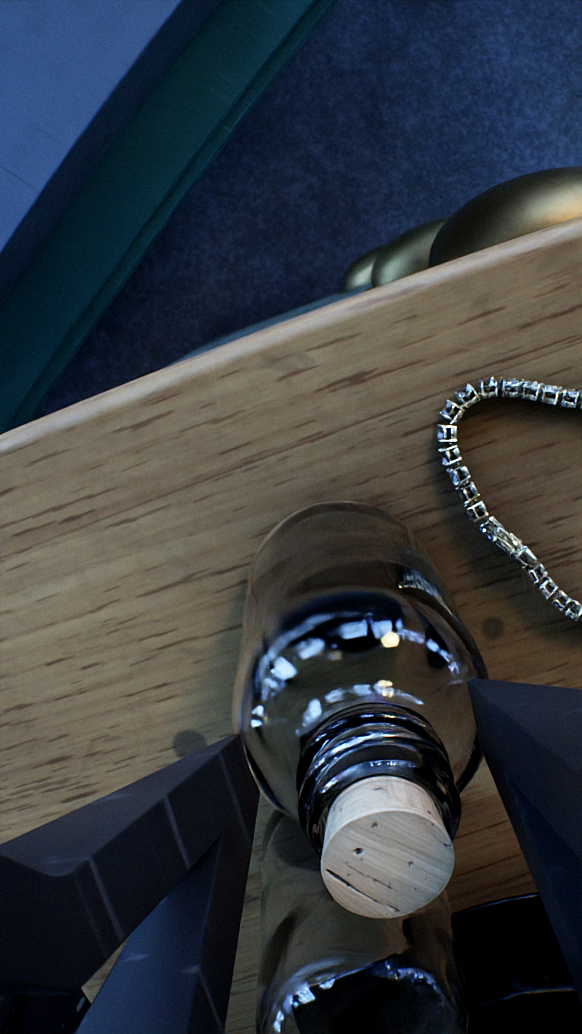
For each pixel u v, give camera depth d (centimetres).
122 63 65.3
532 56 94.2
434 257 31.1
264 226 99.2
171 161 76.8
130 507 19.0
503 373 18.3
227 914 10.7
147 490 18.9
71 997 58.7
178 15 65.8
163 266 100.2
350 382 18.3
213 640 19.7
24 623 19.6
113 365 103.0
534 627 19.7
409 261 50.9
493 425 18.6
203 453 18.7
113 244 78.6
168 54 71.3
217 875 10.7
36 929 6.8
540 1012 21.0
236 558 19.3
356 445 18.7
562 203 28.8
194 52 74.3
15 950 6.5
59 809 20.8
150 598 19.5
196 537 19.1
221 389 18.4
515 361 18.2
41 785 20.7
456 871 21.3
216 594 19.5
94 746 20.4
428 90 95.3
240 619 19.6
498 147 96.9
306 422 18.5
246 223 99.1
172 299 101.2
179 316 101.7
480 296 17.9
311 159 97.3
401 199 98.5
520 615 19.6
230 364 18.2
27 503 18.9
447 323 18.0
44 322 80.3
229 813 11.6
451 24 93.3
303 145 96.9
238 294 101.1
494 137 96.7
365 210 98.8
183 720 20.2
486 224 29.5
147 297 101.1
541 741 8.2
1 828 21.0
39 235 75.4
